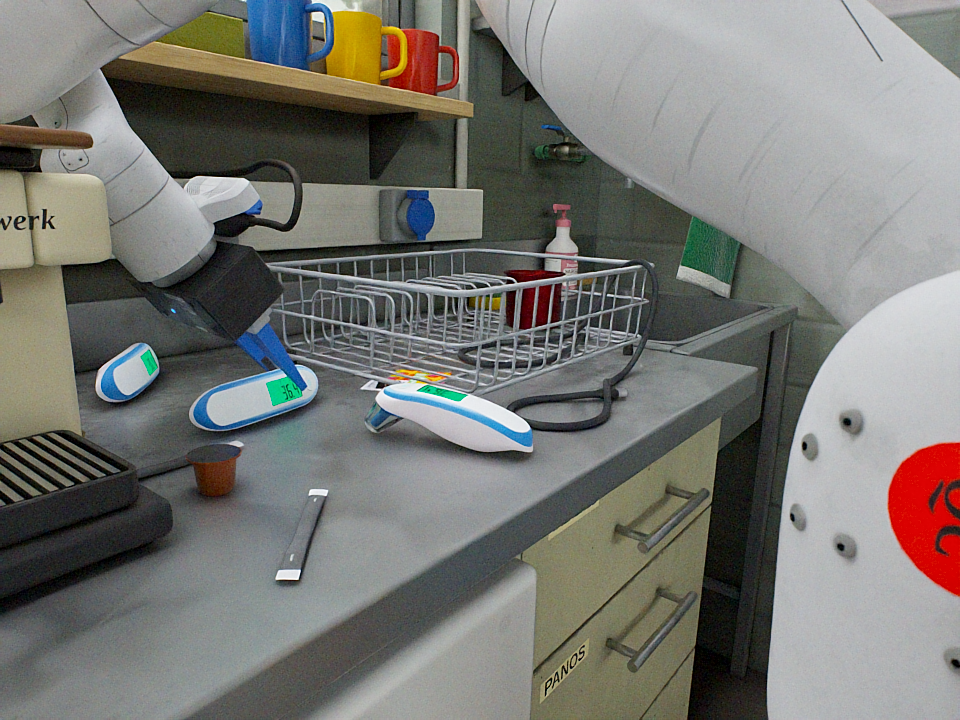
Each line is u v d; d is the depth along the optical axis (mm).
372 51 917
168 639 318
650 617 821
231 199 534
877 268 199
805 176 202
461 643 426
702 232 1378
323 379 768
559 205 1425
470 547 418
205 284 515
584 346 875
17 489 360
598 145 244
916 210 188
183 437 578
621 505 694
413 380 767
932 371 123
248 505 455
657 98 214
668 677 919
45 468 380
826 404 147
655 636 729
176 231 511
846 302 212
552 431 614
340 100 899
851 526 141
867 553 138
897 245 193
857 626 142
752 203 217
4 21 391
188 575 371
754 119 203
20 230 347
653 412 676
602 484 555
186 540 408
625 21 210
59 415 447
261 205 767
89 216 372
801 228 211
